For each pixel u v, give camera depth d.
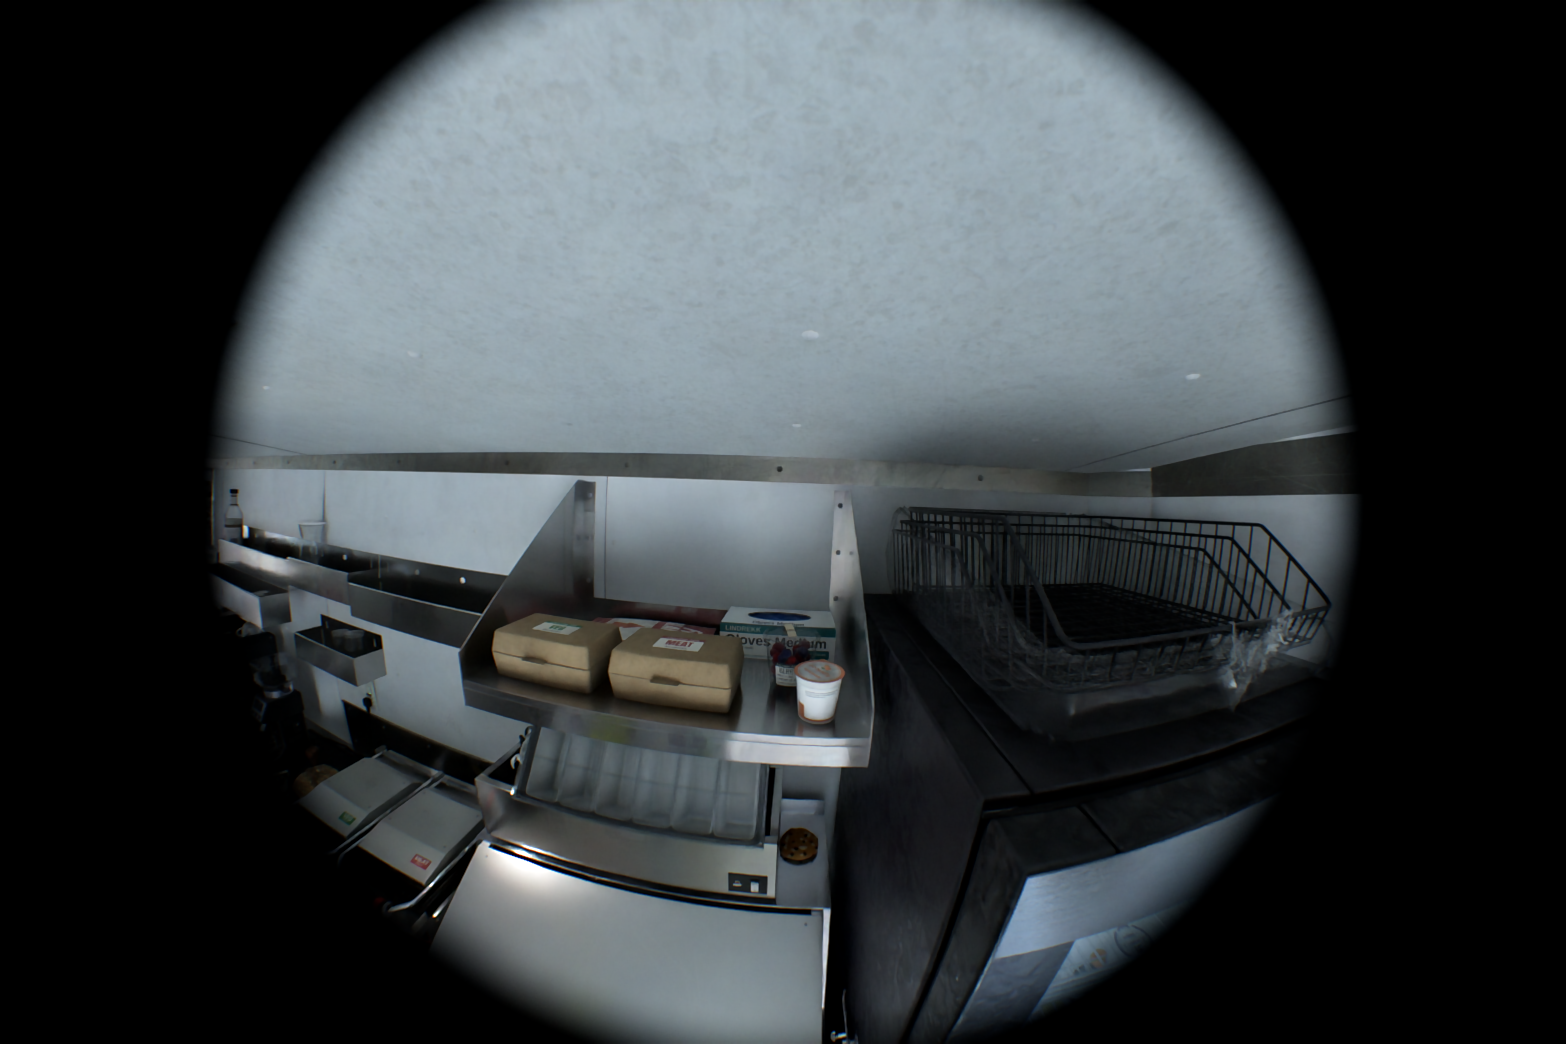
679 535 0.787
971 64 0.078
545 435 0.655
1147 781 0.175
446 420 0.542
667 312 0.256
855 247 0.182
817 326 0.274
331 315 0.195
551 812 0.506
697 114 0.105
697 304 0.246
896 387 0.389
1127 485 0.679
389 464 0.830
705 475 0.784
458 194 0.124
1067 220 0.136
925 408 0.450
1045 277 0.181
